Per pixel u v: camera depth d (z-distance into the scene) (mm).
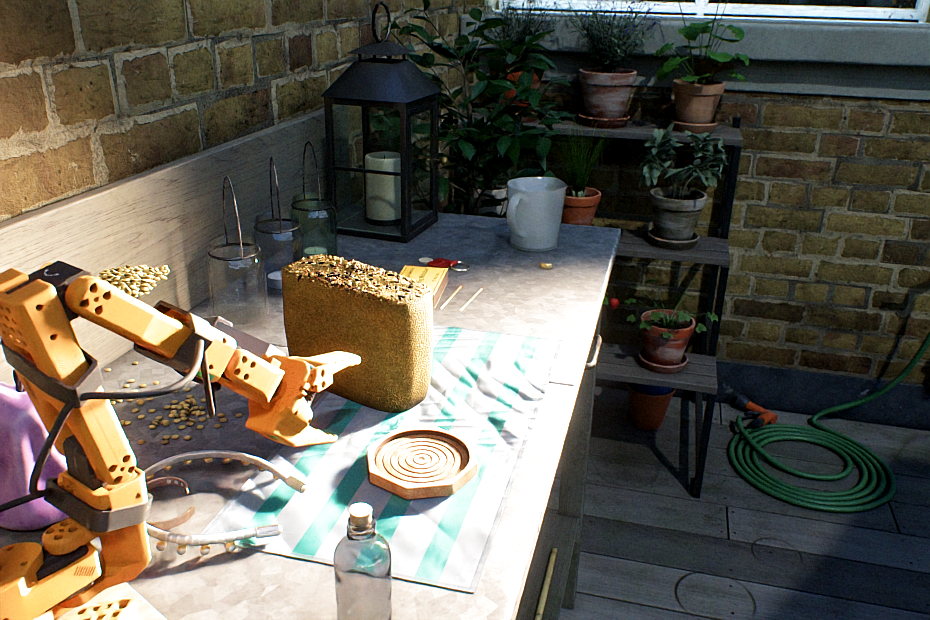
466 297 1167
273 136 1275
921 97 2184
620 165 2465
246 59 1241
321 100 1516
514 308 1132
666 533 2027
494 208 2253
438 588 614
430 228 1479
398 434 792
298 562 639
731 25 2128
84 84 910
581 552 1954
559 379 936
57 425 468
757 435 2450
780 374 2574
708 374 2097
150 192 988
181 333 533
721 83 2207
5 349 487
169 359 534
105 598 573
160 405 864
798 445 2421
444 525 683
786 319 2510
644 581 1865
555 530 1638
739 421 2467
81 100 909
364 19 1683
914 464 2337
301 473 750
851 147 2281
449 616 588
